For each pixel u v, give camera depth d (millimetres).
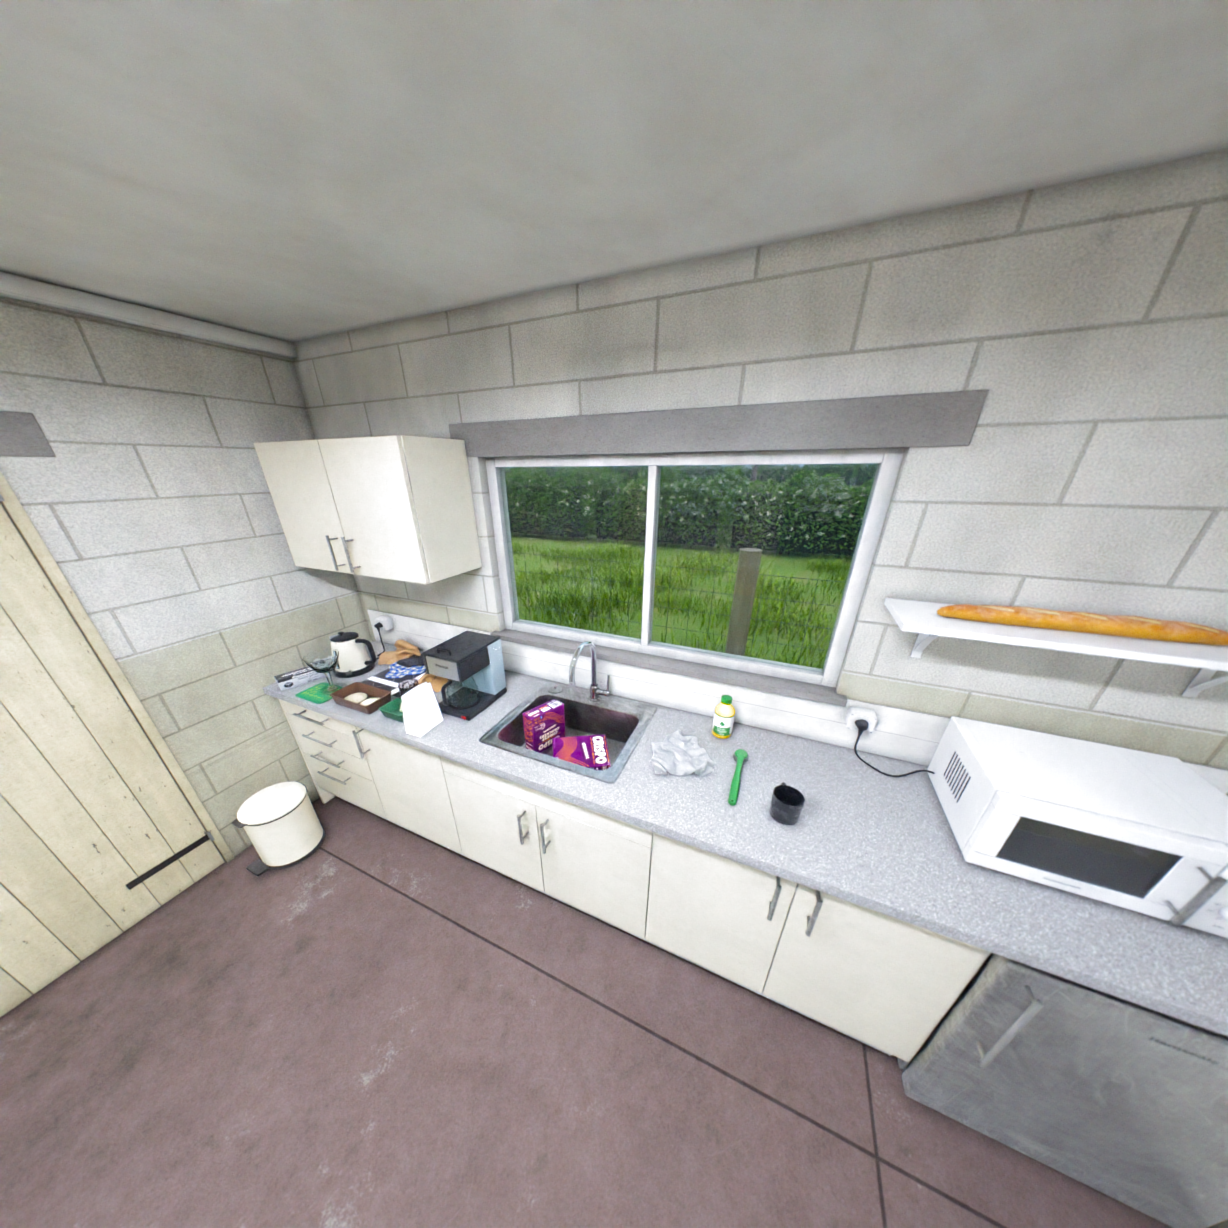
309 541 1724
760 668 1497
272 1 476
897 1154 1071
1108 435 896
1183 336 804
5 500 1183
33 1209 1001
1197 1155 843
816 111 628
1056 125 658
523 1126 1122
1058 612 949
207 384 1542
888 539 1139
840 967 1105
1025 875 952
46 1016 1356
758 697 1487
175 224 904
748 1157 1068
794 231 948
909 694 1278
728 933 1242
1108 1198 1005
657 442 1287
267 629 1872
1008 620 975
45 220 886
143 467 1428
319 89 586
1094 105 622
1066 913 894
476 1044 1282
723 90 592
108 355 1315
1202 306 782
